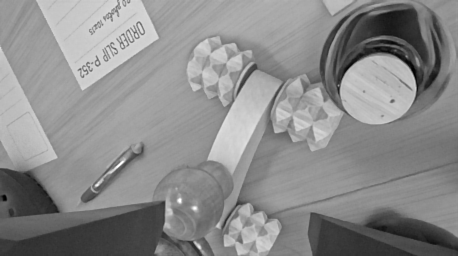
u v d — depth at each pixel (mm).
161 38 209
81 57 250
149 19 206
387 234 84
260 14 172
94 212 83
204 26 191
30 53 281
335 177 186
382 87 66
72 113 283
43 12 252
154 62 218
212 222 136
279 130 164
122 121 255
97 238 74
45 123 309
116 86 244
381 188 175
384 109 67
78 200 332
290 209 211
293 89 153
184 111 222
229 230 199
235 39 185
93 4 224
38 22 261
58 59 266
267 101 158
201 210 131
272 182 208
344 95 70
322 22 159
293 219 211
